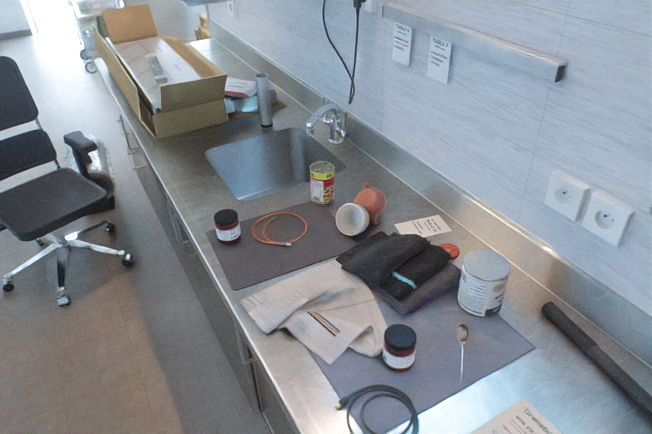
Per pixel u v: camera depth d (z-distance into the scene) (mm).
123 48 2558
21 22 6356
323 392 998
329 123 1818
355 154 1777
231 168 1940
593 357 1023
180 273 2648
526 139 1143
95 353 2237
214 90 1891
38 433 1932
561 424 925
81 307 2472
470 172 1349
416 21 1305
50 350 2260
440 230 1405
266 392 1578
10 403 2044
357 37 1556
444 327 1120
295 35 2031
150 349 2244
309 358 1066
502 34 1110
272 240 1393
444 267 1221
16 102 2486
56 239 2679
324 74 1915
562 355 1049
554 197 1101
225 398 2027
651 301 992
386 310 1169
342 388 1003
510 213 1263
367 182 1624
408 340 994
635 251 989
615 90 922
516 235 1240
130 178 3461
